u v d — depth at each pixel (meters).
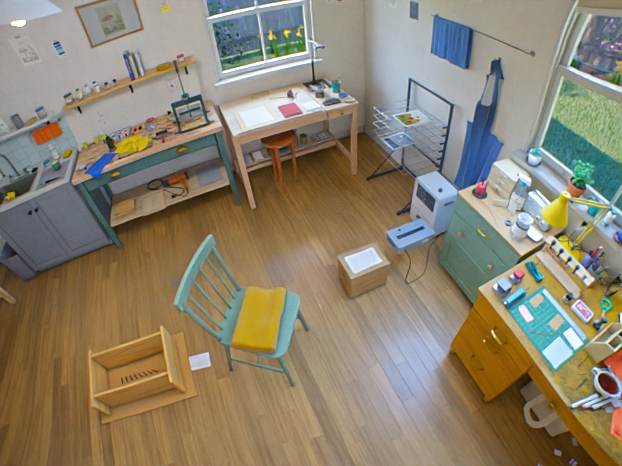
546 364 1.212
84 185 2.392
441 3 1.962
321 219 2.974
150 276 2.682
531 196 1.742
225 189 3.371
